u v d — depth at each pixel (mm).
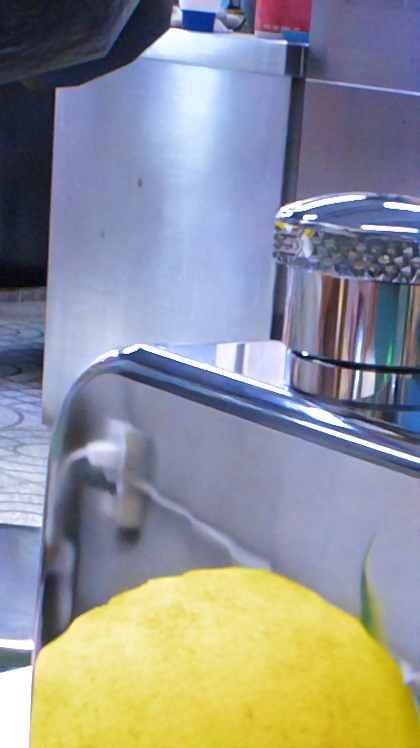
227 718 181
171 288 3329
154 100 3276
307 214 168
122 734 195
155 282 3353
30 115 4321
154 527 187
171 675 187
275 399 173
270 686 175
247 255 3196
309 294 171
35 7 75
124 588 192
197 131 3222
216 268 3249
